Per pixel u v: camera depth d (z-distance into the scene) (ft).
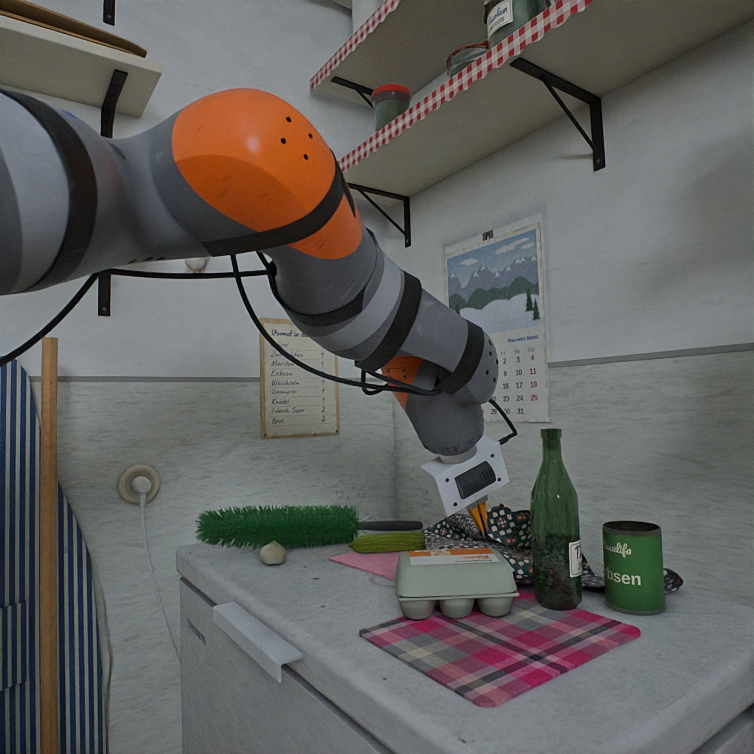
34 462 3.420
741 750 1.827
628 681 1.787
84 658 3.429
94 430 3.740
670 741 1.581
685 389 2.983
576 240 3.571
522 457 3.910
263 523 3.521
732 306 2.796
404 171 4.463
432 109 3.437
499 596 2.298
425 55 4.407
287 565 3.269
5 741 3.198
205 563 3.361
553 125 3.727
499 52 2.977
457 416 2.518
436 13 3.924
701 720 1.688
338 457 4.818
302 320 2.008
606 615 2.349
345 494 4.831
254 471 4.373
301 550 3.609
